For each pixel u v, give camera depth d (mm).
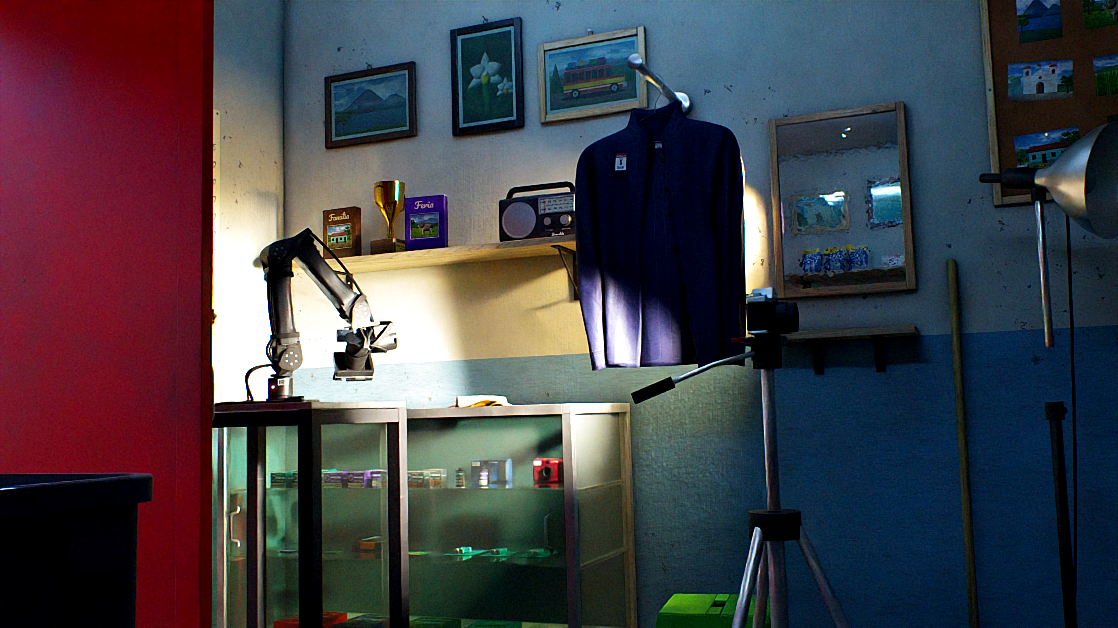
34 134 2021
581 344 3058
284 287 2593
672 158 2693
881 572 2685
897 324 2720
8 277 2014
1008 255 2628
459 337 3216
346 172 3429
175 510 1829
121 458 1881
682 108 2964
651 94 3036
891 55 2781
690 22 3006
